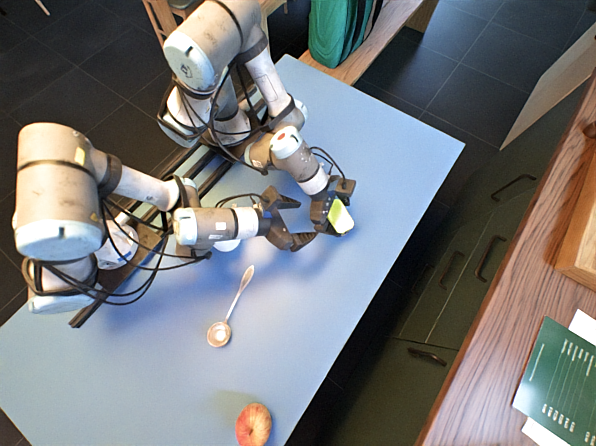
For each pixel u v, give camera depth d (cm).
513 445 46.1
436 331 68.7
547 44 196.9
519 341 52.0
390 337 97.7
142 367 57.4
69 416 54.3
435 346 65.7
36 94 183.4
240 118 70.4
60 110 178.1
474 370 50.3
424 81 184.7
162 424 53.7
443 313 71.4
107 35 204.6
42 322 60.9
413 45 197.7
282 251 66.5
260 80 46.9
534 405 47.9
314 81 87.0
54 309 44.2
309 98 84.4
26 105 179.9
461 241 92.5
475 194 111.7
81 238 28.5
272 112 52.4
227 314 61.2
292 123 53.9
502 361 50.8
